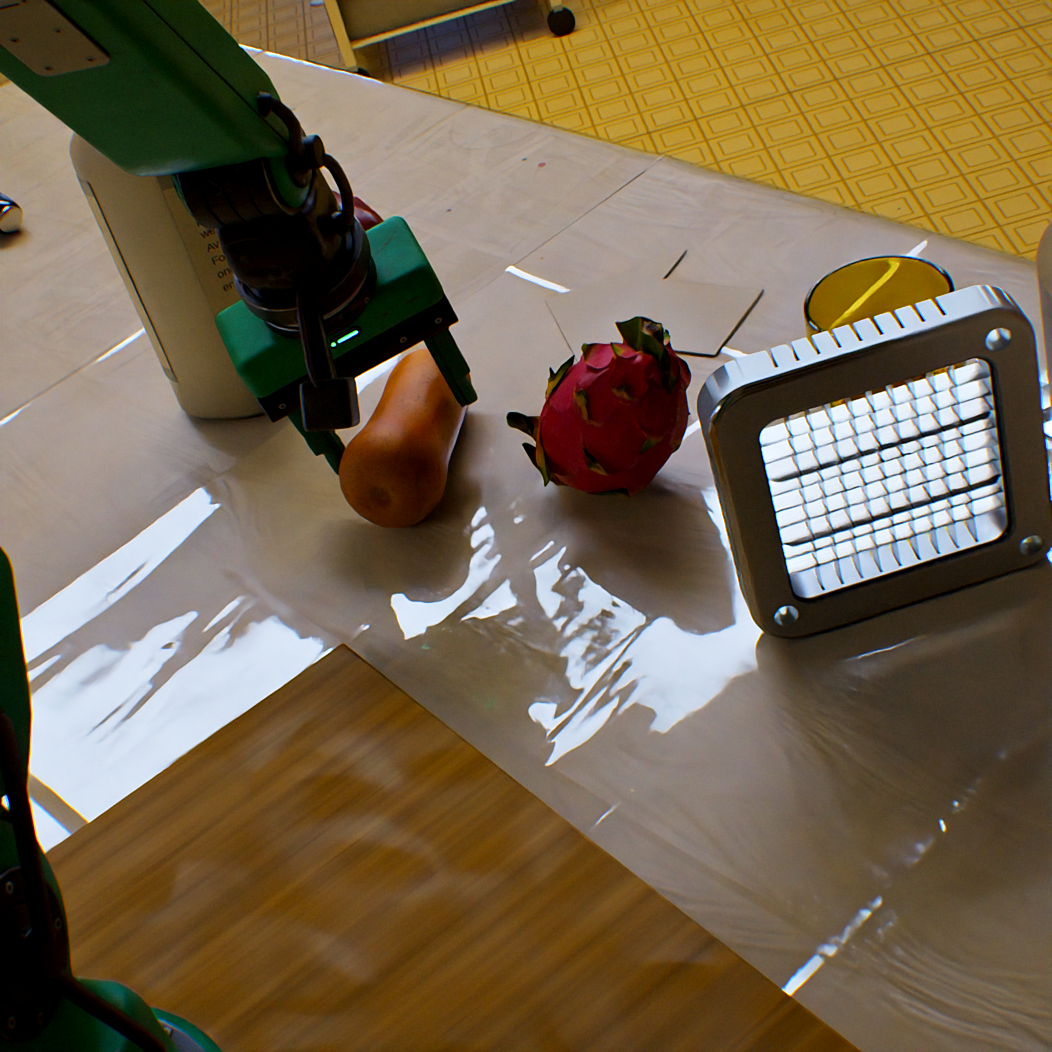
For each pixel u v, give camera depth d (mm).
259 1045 747
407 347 955
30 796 923
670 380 925
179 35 719
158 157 788
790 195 1189
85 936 819
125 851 856
